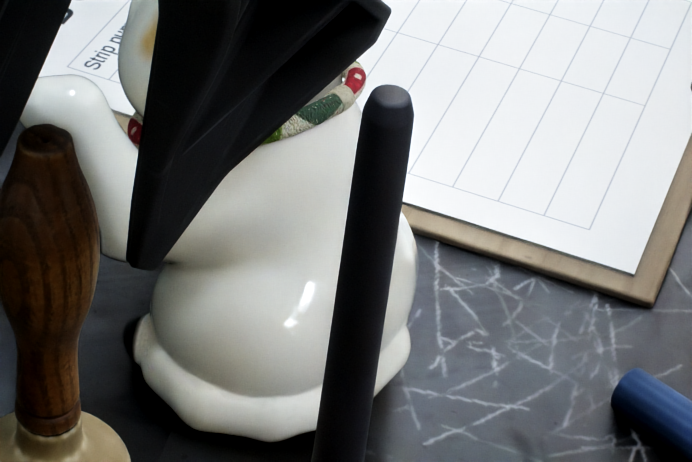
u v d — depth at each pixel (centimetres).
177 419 59.5
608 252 67.6
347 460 37.2
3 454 49.5
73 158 43.8
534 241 67.7
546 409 61.7
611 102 75.1
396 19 78.2
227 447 58.8
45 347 46.5
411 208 68.6
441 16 78.8
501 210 68.9
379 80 74.6
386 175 32.9
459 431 60.5
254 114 42.8
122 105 71.4
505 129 72.9
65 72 72.7
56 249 44.2
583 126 73.6
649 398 60.3
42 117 54.0
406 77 75.0
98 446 50.2
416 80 74.9
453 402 61.5
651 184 71.1
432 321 64.5
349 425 36.6
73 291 45.2
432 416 60.9
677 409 59.9
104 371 60.9
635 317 65.8
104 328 62.5
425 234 67.9
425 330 64.1
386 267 34.3
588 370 63.4
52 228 43.9
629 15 80.5
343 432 36.7
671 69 77.5
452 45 77.2
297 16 40.4
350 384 35.9
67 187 43.7
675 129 74.1
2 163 68.8
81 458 49.5
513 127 73.1
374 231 33.6
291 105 42.6
